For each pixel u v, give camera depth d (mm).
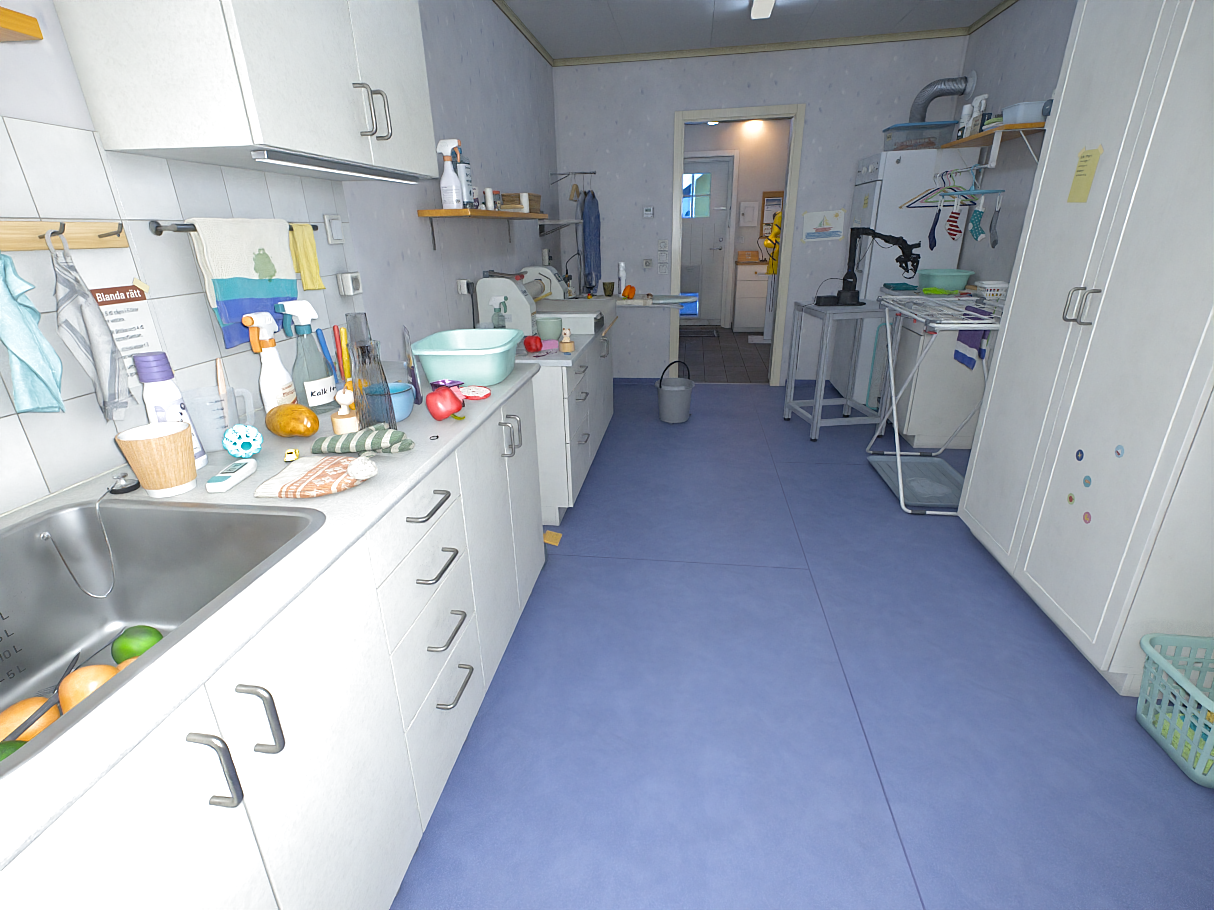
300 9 1168
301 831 852
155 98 1072
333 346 1833
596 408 3356
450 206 2393
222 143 1084
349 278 1832
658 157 4578
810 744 1595
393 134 1529
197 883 673
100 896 563
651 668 1879
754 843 1347
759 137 7122
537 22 3645
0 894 482
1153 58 1615
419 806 1235
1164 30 1583
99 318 1058
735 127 7121
